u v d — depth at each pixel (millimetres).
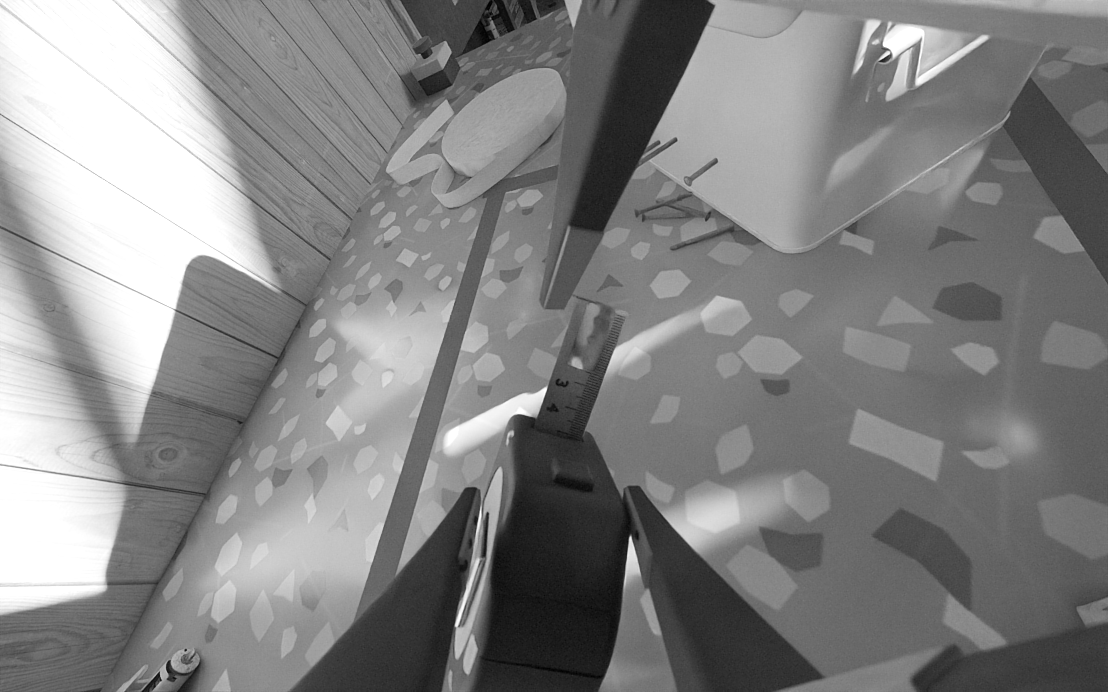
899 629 183
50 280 357
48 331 354
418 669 65
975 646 172
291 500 390
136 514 399
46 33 365
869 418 228
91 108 388
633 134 86
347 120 666
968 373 219
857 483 216
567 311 364
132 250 409
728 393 268
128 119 413
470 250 476
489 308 410
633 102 81
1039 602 170
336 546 340
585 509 102
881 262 269
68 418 362
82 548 364
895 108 223
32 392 344
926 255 259
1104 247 222
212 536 412
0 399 328
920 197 280
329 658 66
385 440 378
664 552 89
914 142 254
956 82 229
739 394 264
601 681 94
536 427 140
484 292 426
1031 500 186
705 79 263
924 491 203
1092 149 250
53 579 348
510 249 445
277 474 418
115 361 392
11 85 344
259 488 419
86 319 376
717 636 70
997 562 181
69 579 356
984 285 237
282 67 568
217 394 469
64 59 374
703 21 75
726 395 268
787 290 287
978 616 175
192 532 428
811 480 225
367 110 707
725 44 230
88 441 372
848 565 201
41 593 341
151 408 414
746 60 223
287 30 579
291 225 565
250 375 503
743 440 250
